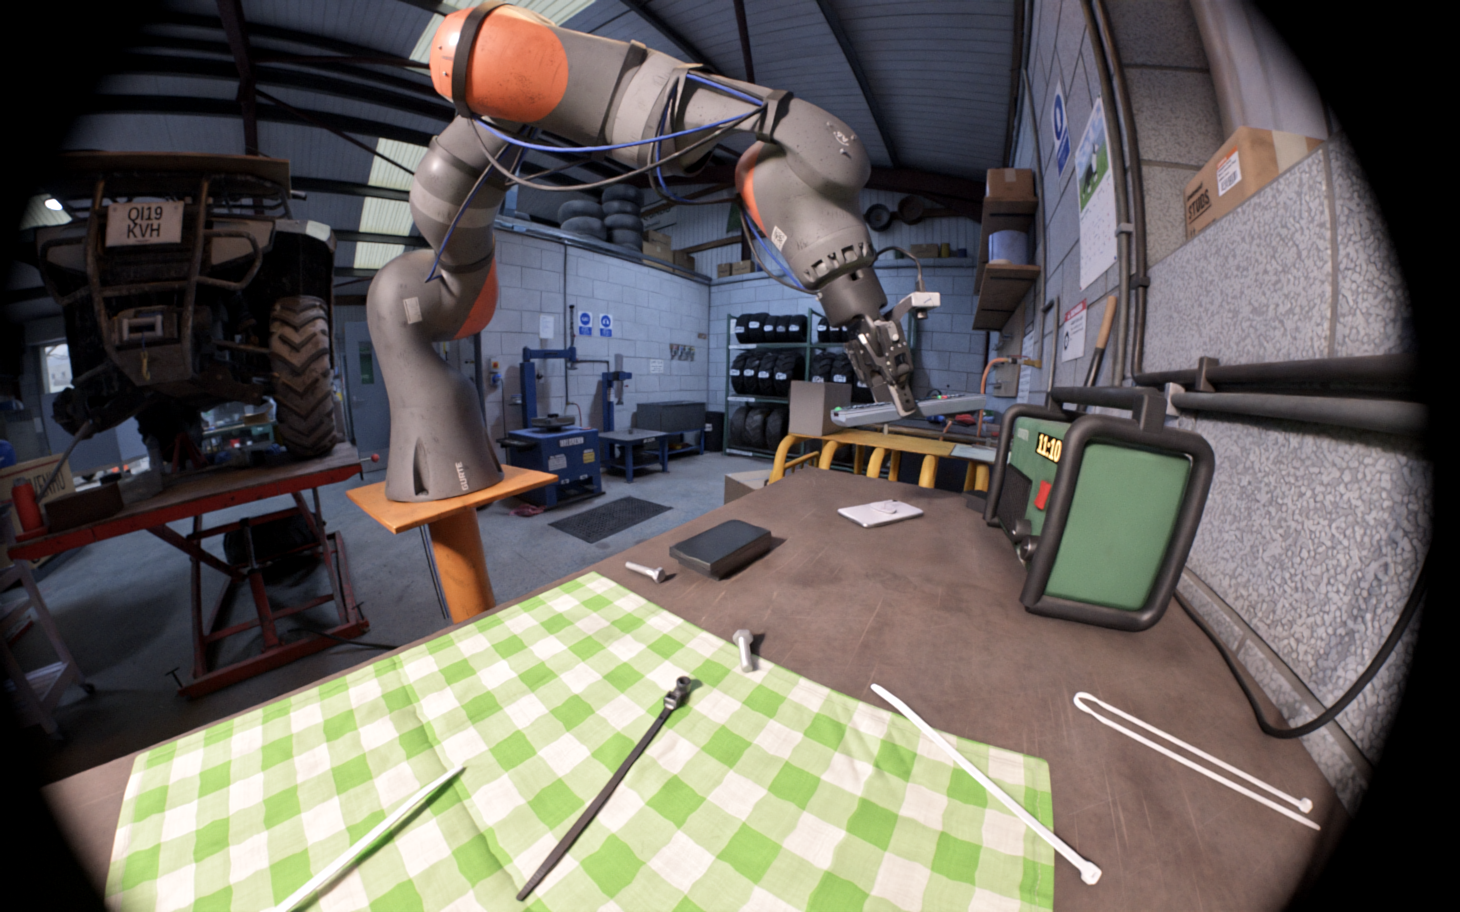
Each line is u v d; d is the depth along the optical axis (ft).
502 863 0.341
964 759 0.484
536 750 0.538
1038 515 0.994
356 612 4.515
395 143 11.441
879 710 0.636
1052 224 2.935
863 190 12.839
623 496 11.174
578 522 8.985
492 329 10.066
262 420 11.308
